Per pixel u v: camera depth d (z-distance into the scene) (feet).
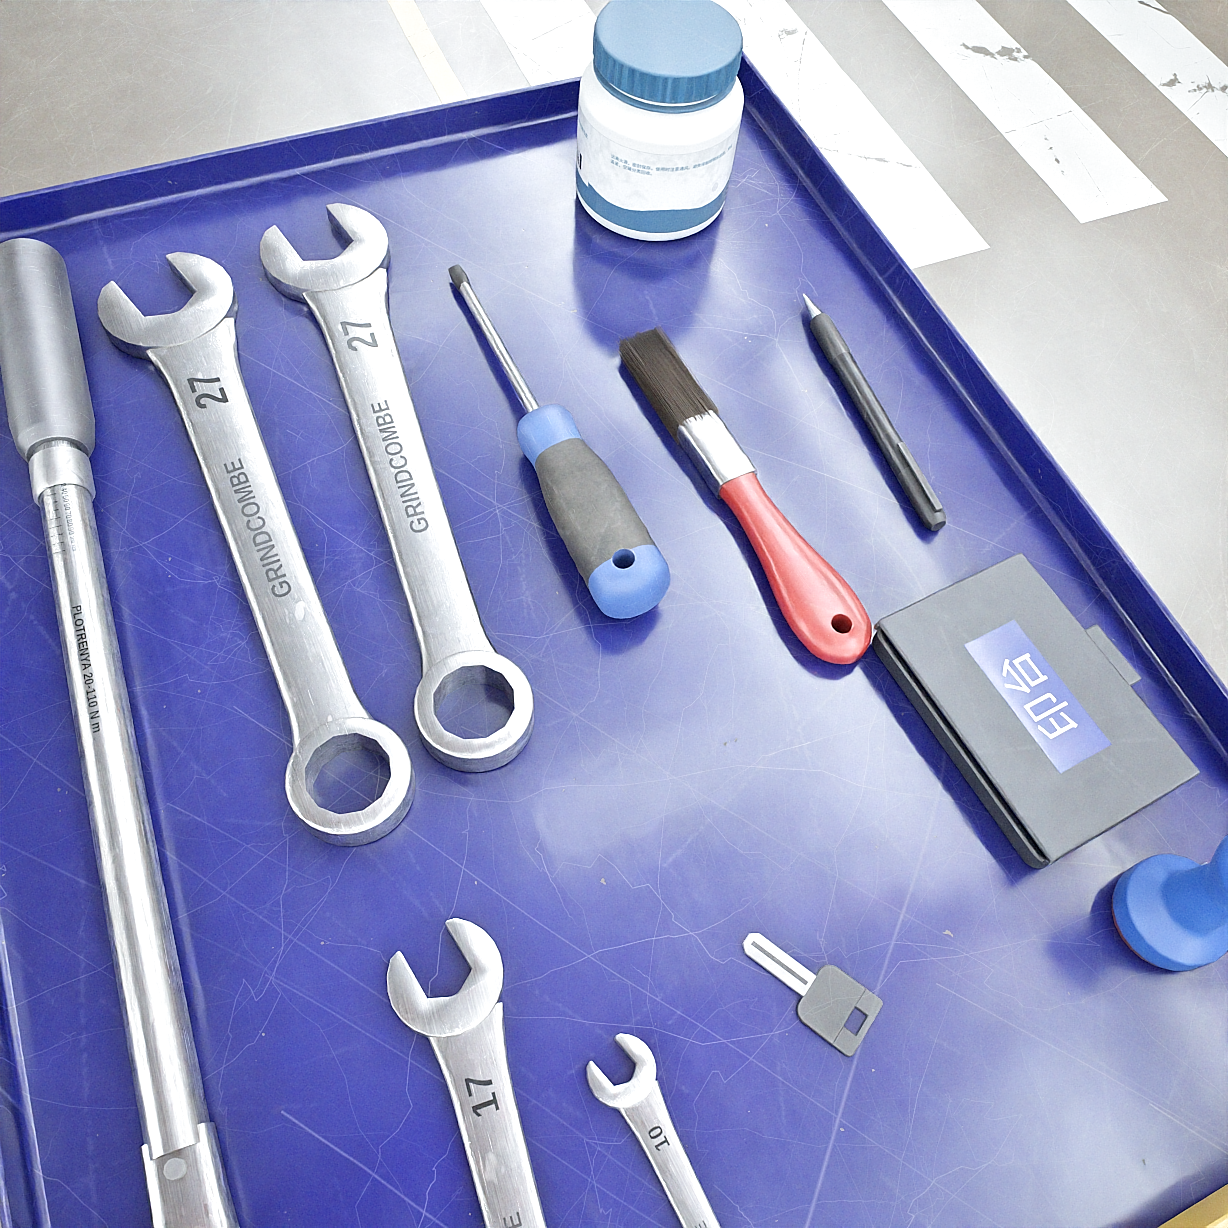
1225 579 4.914
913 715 1.367
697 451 1.508
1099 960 1.226
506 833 1.256
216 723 1.300
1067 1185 1.106
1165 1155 1.126
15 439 1.401
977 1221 1.085
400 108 6.200
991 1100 1.143
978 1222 1.084
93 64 6.231
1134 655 1.433
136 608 1.370
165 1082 1.042
